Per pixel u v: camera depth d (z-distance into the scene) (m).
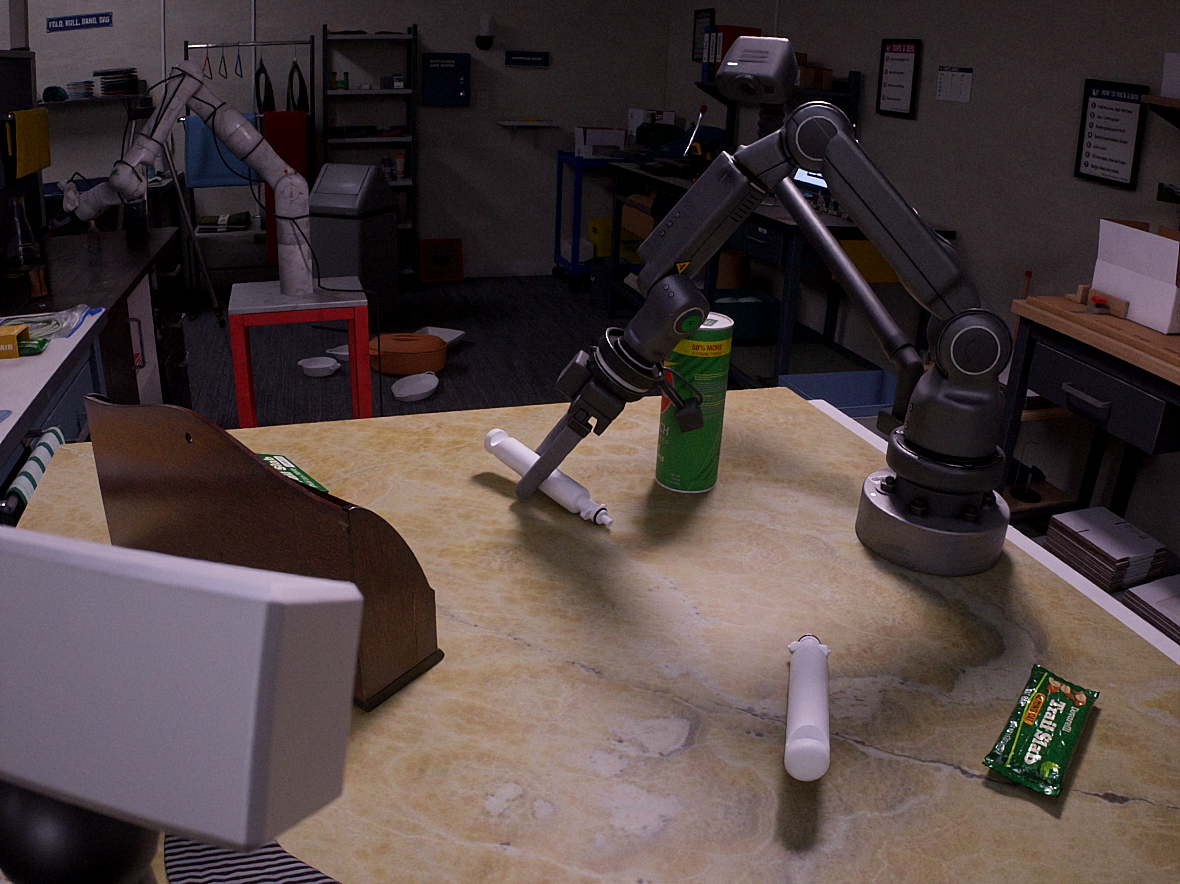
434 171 5.414
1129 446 2.336
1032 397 2.282
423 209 5.487
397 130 4.950
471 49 5.181
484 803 0.508
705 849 0.481
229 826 0.080
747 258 4.100
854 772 0.541
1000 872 0.456
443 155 5.391
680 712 0.595
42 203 2.667
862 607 0.724
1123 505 2.388
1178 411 1.661
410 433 1.029
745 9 4.462
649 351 0.794
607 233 5.444
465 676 0.622
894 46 3.273
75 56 4.480
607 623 0.693
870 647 0.671
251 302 2.283
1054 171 2.587
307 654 0.090
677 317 0.770
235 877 0.434
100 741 0.082
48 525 0.777
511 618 0.693
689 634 0.683
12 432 1.056
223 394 3.588
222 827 0.080
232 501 0.585
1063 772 0.512
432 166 5.398
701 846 0.483
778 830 0.495
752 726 0.583
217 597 0.083
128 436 0.647
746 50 0.974
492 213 5.626
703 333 0.847
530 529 0.829
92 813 0.102
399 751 0.546
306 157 4.489
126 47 4.560
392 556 0.563
